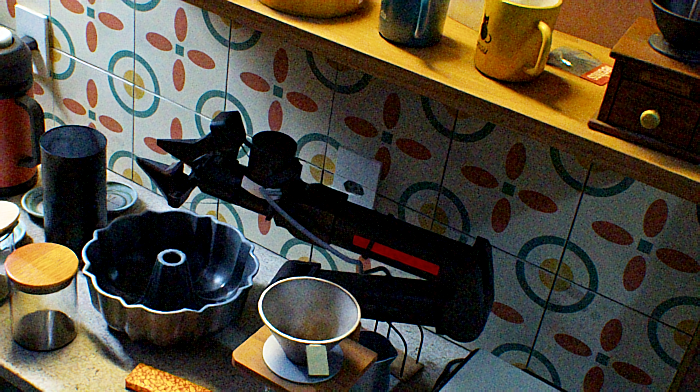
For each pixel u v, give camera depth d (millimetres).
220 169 1326
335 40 1094
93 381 1343
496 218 1364
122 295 1490
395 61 1067
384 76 1075
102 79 1697
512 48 1031
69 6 1666
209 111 1586
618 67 955
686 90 932
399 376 1425
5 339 1389
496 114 1018
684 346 1286
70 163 1450
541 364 1429
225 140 1295
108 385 1340
